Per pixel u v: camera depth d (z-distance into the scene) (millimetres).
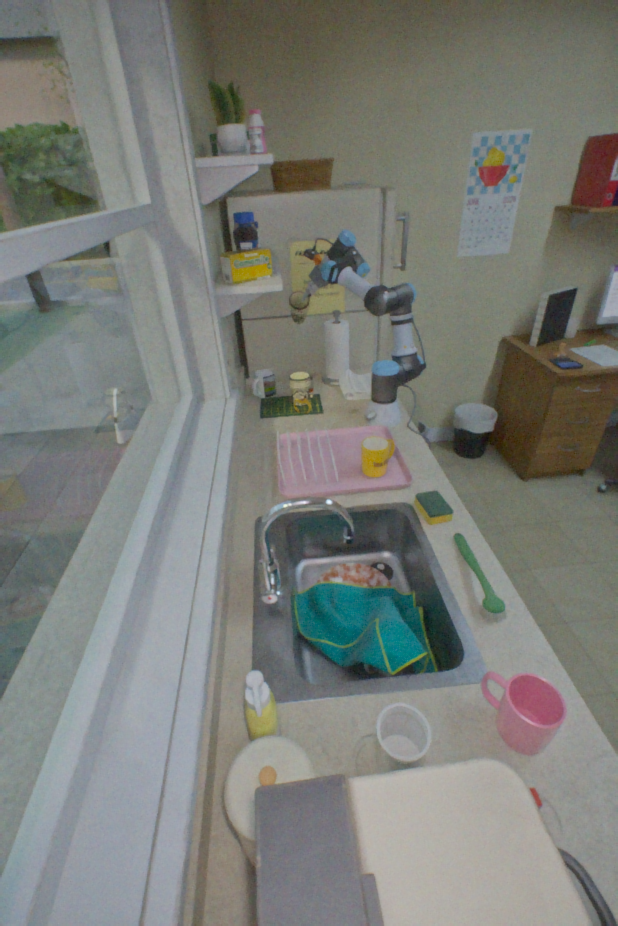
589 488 2588
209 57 1756
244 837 483
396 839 335
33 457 3236
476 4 1878
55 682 582
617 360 2301
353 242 1478
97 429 3555
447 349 2748
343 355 1779
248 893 541
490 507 2493
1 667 1817
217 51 1895
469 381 2886
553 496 2544
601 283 2594
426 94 2035
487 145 2161
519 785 360
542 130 2149
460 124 2109
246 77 1950
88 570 749
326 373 1857
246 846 516
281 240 1659
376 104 2040
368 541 1187
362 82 1992
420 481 1230
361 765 651
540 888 309
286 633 842
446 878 315
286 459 1355
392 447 1274
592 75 2045
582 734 670
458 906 303
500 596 891
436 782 365
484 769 371
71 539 2457
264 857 323
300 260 1701
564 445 2517
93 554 781
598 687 1618
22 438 3494
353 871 314
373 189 1590
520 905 302
